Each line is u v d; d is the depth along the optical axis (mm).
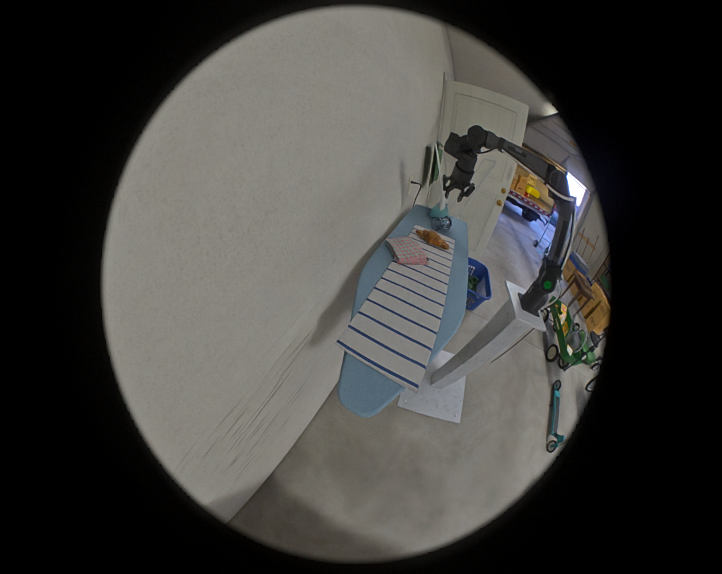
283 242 287
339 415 919
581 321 1071
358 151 361
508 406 783
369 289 488
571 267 1632
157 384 102
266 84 113
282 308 349
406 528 342
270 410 423
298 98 165
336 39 119
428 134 888
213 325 200
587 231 1333
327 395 984
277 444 548
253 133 147
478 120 886
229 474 261
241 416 301
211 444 204
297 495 514
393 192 690
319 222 356
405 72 332
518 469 385
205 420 193
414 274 528
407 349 360
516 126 659
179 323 143
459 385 989
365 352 357
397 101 392
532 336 1158
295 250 324
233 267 211
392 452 741
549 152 1347
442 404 915
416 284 498
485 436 687
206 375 197
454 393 955
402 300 456
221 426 237
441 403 921
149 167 53
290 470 631
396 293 474
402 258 559
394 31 165
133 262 68
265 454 468
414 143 700
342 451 754
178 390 140
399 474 633
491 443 634
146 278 88
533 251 2450
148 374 89
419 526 336
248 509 344
